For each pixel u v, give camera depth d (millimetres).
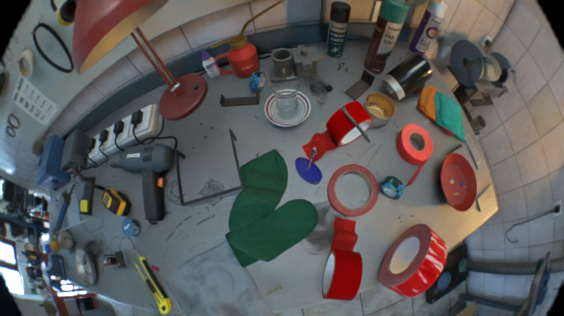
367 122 368
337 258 268
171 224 379
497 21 254
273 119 423
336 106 441
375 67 443
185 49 445
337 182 384
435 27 352
